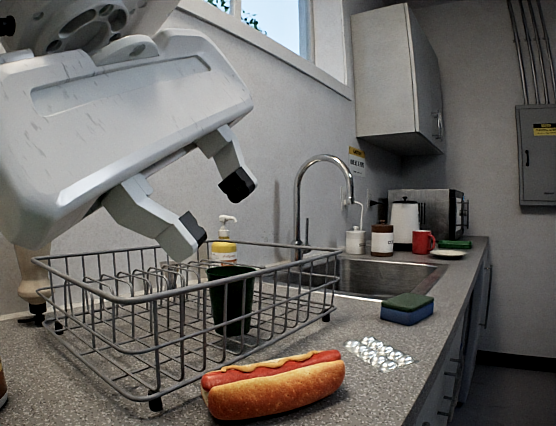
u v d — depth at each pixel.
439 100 2.050
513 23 1.777
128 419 0.278
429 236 1.325
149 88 0.173
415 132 1.533
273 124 1.146
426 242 1.330
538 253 1.831
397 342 0.471
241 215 1.029
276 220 1.171
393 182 2.227
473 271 0.951
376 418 0.287
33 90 0.119
